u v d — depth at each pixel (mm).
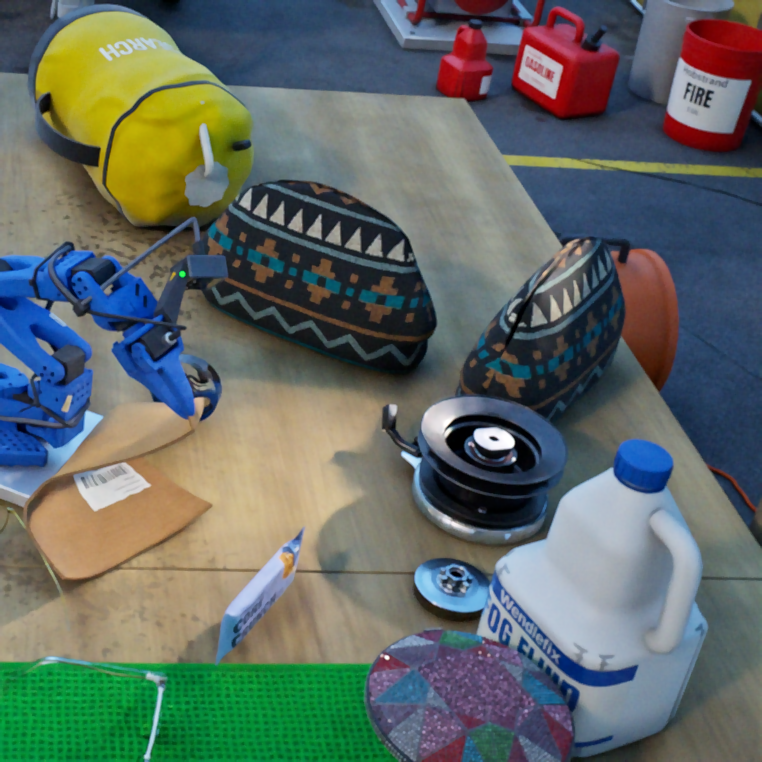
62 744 1186
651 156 4684
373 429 1624
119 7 2180
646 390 1749
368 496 1517
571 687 1187
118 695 1238
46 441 1518
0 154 2155
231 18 5464
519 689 1143
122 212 1994
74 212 2015
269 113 2386
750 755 1250
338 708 1249
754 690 1320
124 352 1359
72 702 1227
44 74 2118
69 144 1969
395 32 5443
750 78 4630
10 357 1683
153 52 2032
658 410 1713
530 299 1595
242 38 5286
